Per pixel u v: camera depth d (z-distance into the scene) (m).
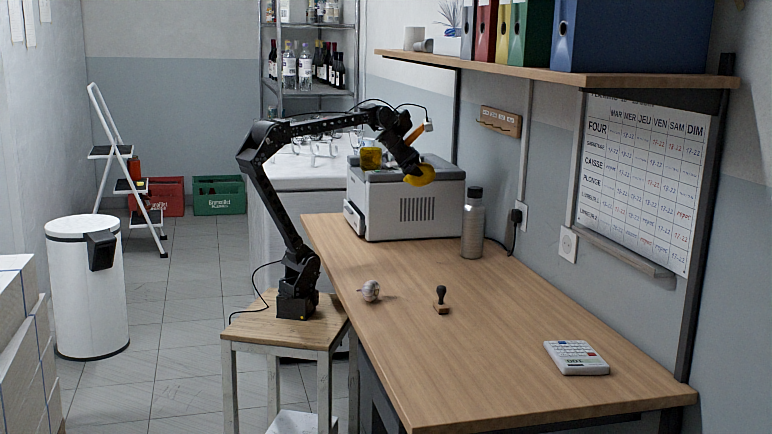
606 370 1.434
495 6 1.529
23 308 2.009
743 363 1.264
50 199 3.876
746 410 1.262
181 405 2.711
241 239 4.853
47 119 3.889
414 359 1.486
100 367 2.995
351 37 4.454
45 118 3.842
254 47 5.524
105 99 5.344
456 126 2.633
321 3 4.986
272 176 2.809
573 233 1.819
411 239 2.344
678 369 1.415
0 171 3.179
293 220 2.867
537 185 2.025
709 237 1.336
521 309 1.771
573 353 1.490
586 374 1.433
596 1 1.195
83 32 5.185
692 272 1.361
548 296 1.863
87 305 2.985
